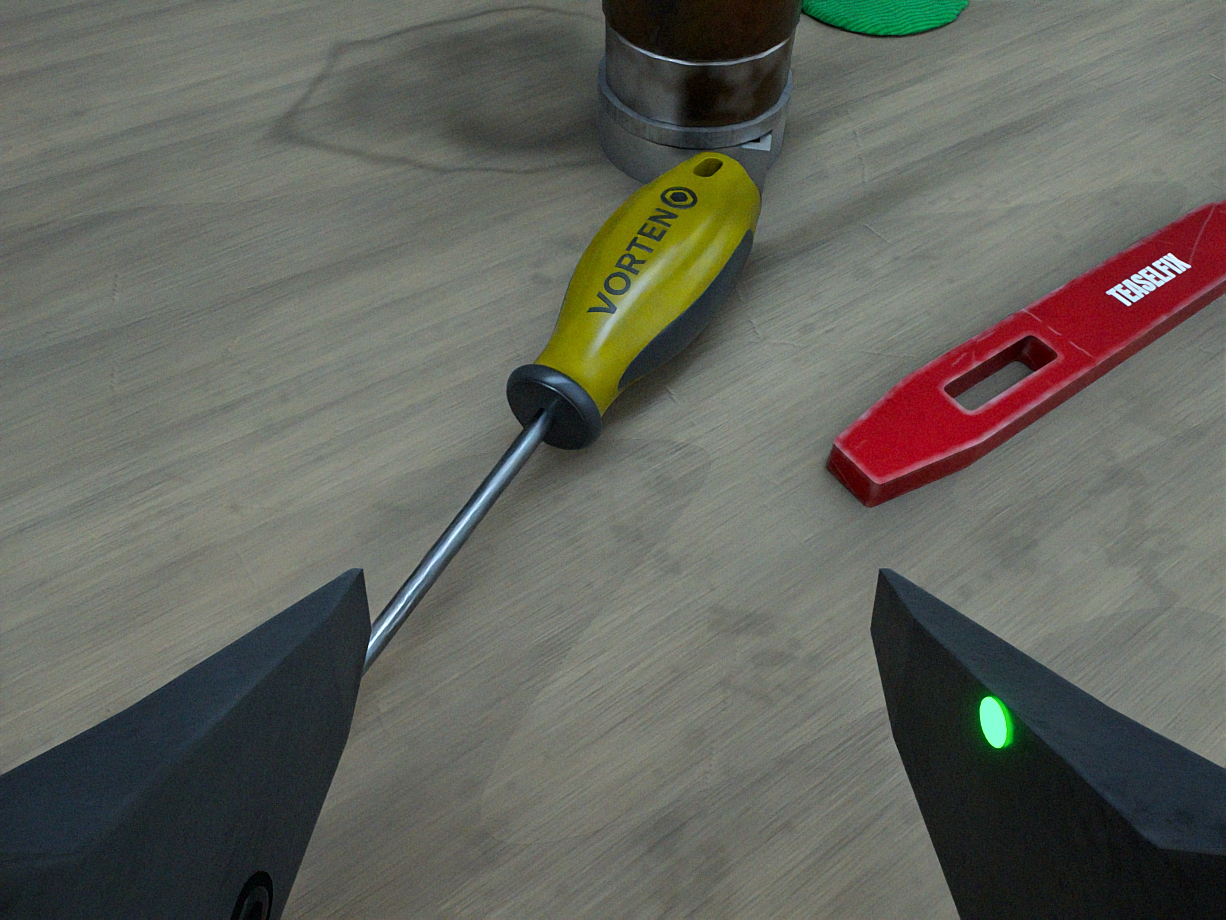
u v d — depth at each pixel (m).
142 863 0.077
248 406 0.243
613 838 0.180
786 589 0.214
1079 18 0.372
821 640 0.207
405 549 0.218
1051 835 0.084
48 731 0.190
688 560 0.218
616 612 0.210
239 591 0.210
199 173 0.300
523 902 0.173
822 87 0.338
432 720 0.194
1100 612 0.212
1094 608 0.213
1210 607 0.214
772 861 0.179
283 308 0.264
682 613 0.210
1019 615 0.212
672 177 0.248
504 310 0.266
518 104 0.327
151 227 0.284
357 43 0.348
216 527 0.220
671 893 0.175
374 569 0.215
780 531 0.223
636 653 0.204
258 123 0.317
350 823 0.181
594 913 0.172
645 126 0.285
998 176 0.309
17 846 0.070
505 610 0.209
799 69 0.345
